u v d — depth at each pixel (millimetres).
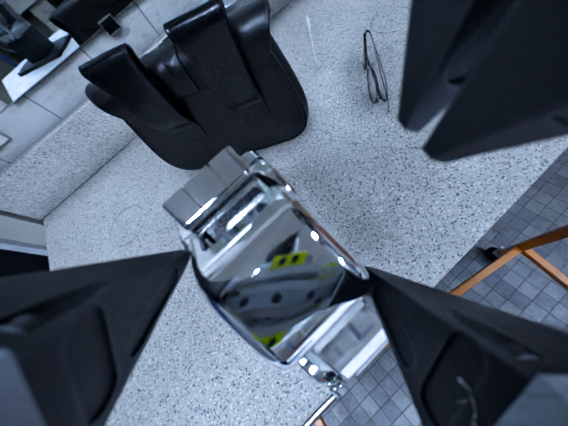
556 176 934
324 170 285
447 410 52
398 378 835
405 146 264
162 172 380
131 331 56
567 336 54
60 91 354
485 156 233
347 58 352
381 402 823
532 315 793
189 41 176
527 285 828
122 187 397
